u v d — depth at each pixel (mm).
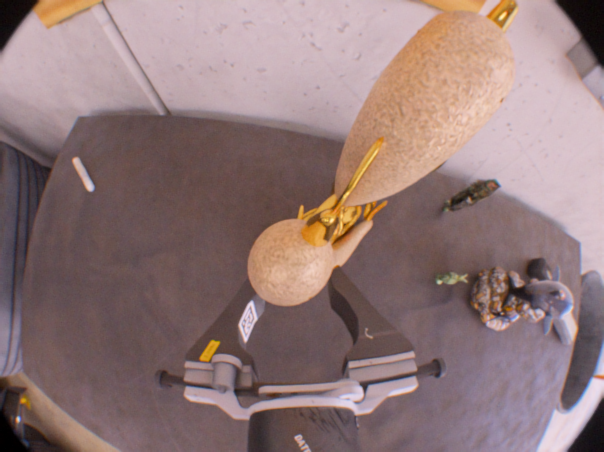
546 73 120
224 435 255
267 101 337
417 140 79
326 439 71
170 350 279
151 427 247
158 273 300
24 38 118
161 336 282
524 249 331
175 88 323
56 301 275
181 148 339
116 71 270
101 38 191
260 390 95
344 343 292
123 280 294
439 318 302
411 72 67
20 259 369
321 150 346
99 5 138
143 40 213
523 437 241
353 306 148
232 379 101
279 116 371
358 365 113
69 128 476
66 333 266
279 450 68
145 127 347
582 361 433
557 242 340
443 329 299
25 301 265
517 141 240
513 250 329
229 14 184
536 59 115
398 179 102
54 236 299
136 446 233
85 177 309
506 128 230
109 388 255
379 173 103
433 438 258
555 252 335
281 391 93
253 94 325
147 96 345
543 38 88
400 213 331
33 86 253
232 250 311
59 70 233
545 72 120
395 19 158
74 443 792
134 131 345
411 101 71
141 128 346
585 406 884
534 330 298
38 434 615
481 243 329
